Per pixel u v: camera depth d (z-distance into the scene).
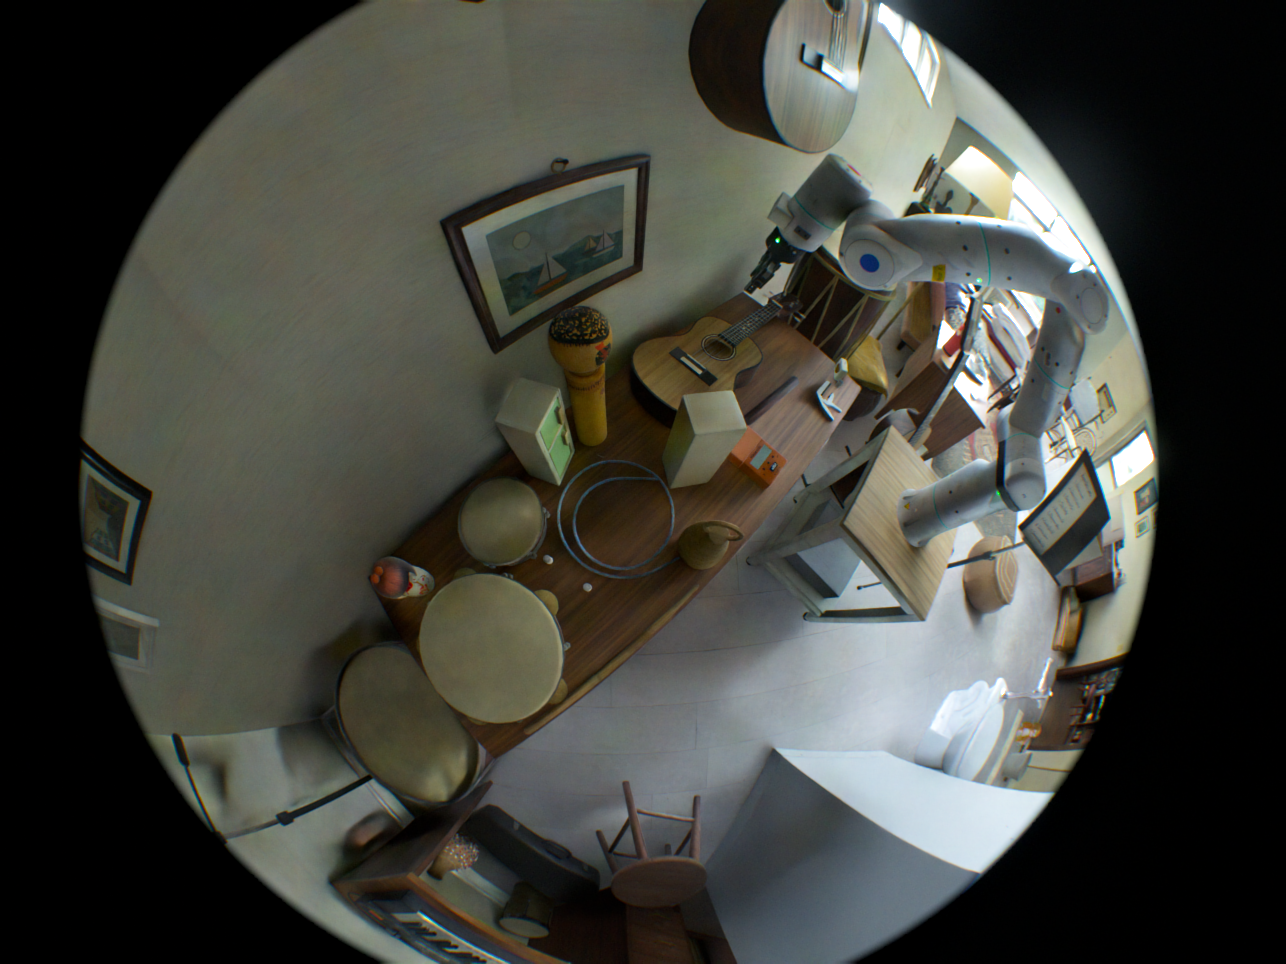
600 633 0.523
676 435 0.510
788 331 0.782
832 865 0.288
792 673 1.075
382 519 0.511
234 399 0.174
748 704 1.038
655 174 0.361
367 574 0.574
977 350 1.189
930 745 0.761
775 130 0.193
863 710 0.977
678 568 0.564
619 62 0.165
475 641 0.468
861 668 1.056
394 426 0.405
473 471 0.639
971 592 1.060
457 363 0.418
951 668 0.980
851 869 0.226
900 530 0.634
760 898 0.344
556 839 0.790
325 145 0.090
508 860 0.647
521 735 0.449
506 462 0.633
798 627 1.145
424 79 0.094
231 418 0.180
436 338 0.360
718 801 0.870
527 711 0.429
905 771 0.578
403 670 0.602
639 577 0.558
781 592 1.201
